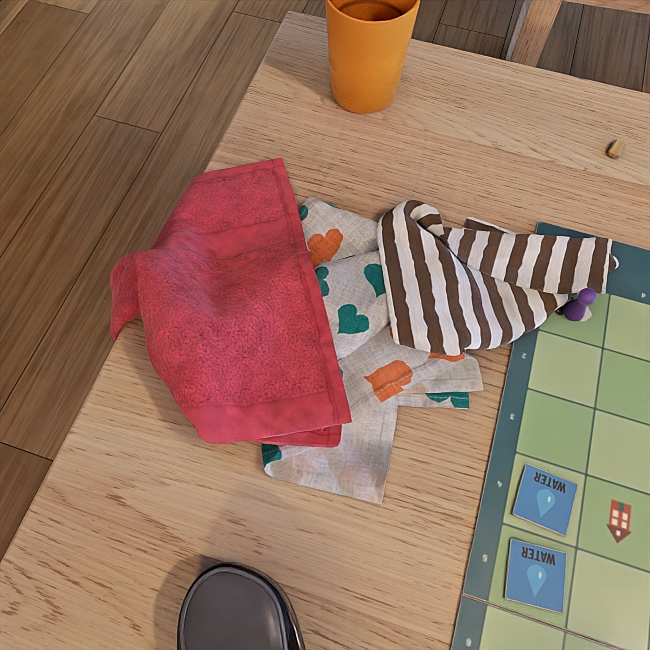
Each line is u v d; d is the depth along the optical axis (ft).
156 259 1.300
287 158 1.586
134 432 1.262
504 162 1.587
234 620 1.018
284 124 1.637
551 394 1.299
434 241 1.391
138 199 4.524
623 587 1.133
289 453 1.220
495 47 5.270
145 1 5.491
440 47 1.773
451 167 1.578
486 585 1.133
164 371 1.197
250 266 1.381
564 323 1.374
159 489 1.212
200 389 1.168
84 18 5.385
